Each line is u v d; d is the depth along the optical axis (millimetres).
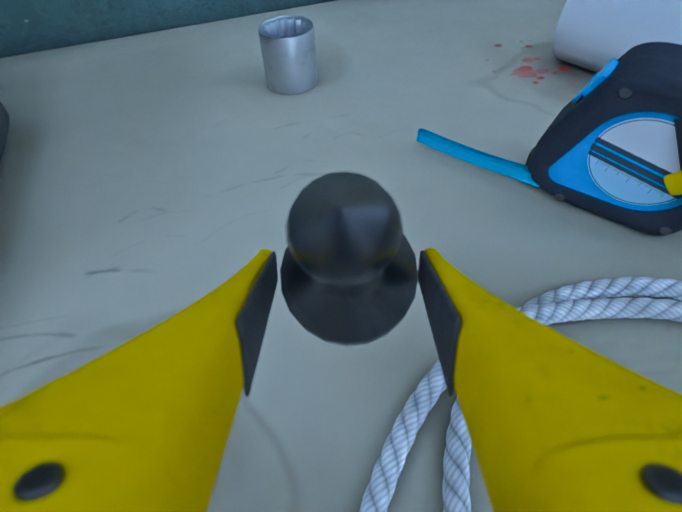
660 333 217
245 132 339
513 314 79
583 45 350
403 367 209
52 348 222
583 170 254
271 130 340
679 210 235
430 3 490
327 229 81
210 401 66
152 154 325
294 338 221
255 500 175
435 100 360
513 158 309
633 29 320
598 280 226
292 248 87
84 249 265
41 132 348
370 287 113
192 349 69
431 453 184
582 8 338
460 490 165
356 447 186
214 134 339
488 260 250
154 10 462
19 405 56
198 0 469
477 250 255
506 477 57
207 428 64
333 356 214
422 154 315
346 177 86
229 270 251
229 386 76
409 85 377
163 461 51
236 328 82
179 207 287
